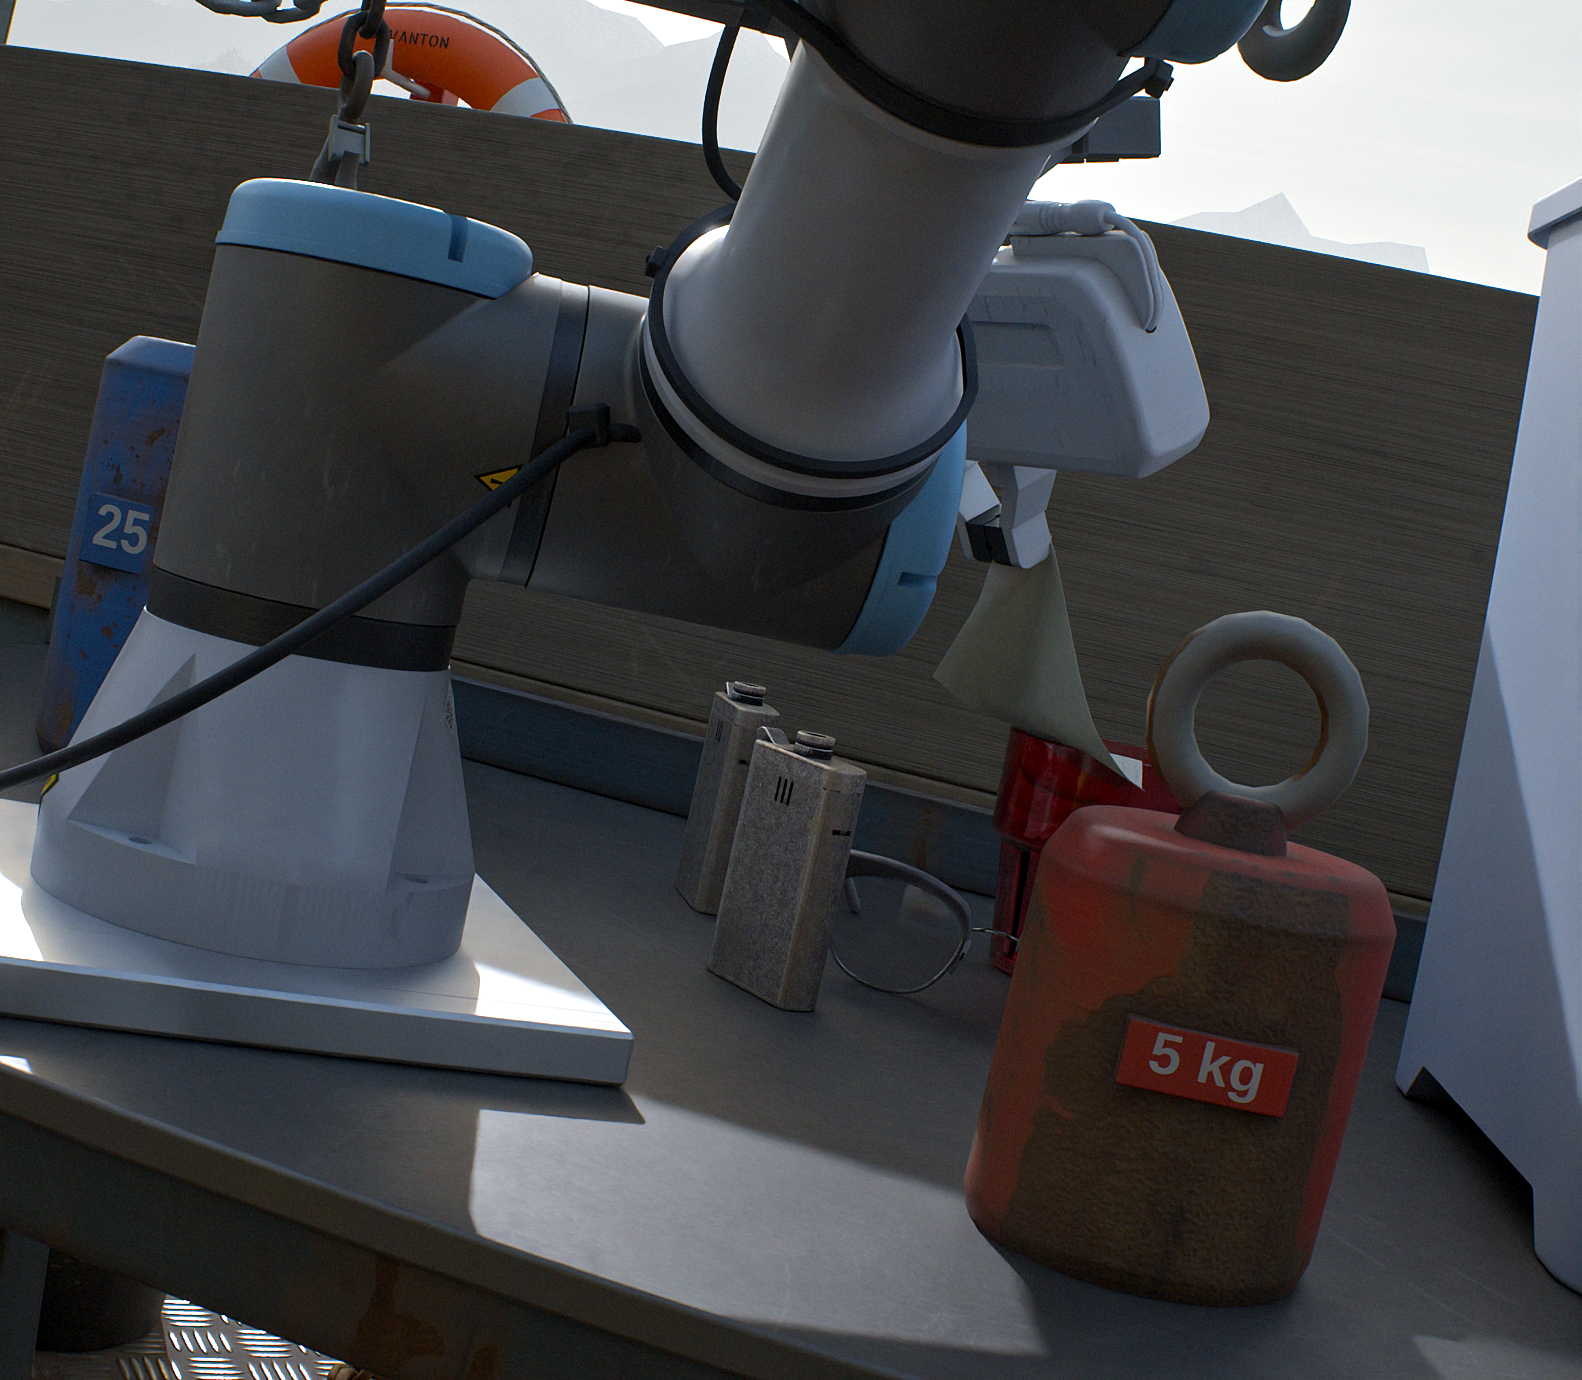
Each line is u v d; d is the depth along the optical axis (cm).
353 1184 44.9
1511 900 66.5
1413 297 101.0
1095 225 67.3
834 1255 47.0
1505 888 67.4
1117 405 68.3
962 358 57.4
